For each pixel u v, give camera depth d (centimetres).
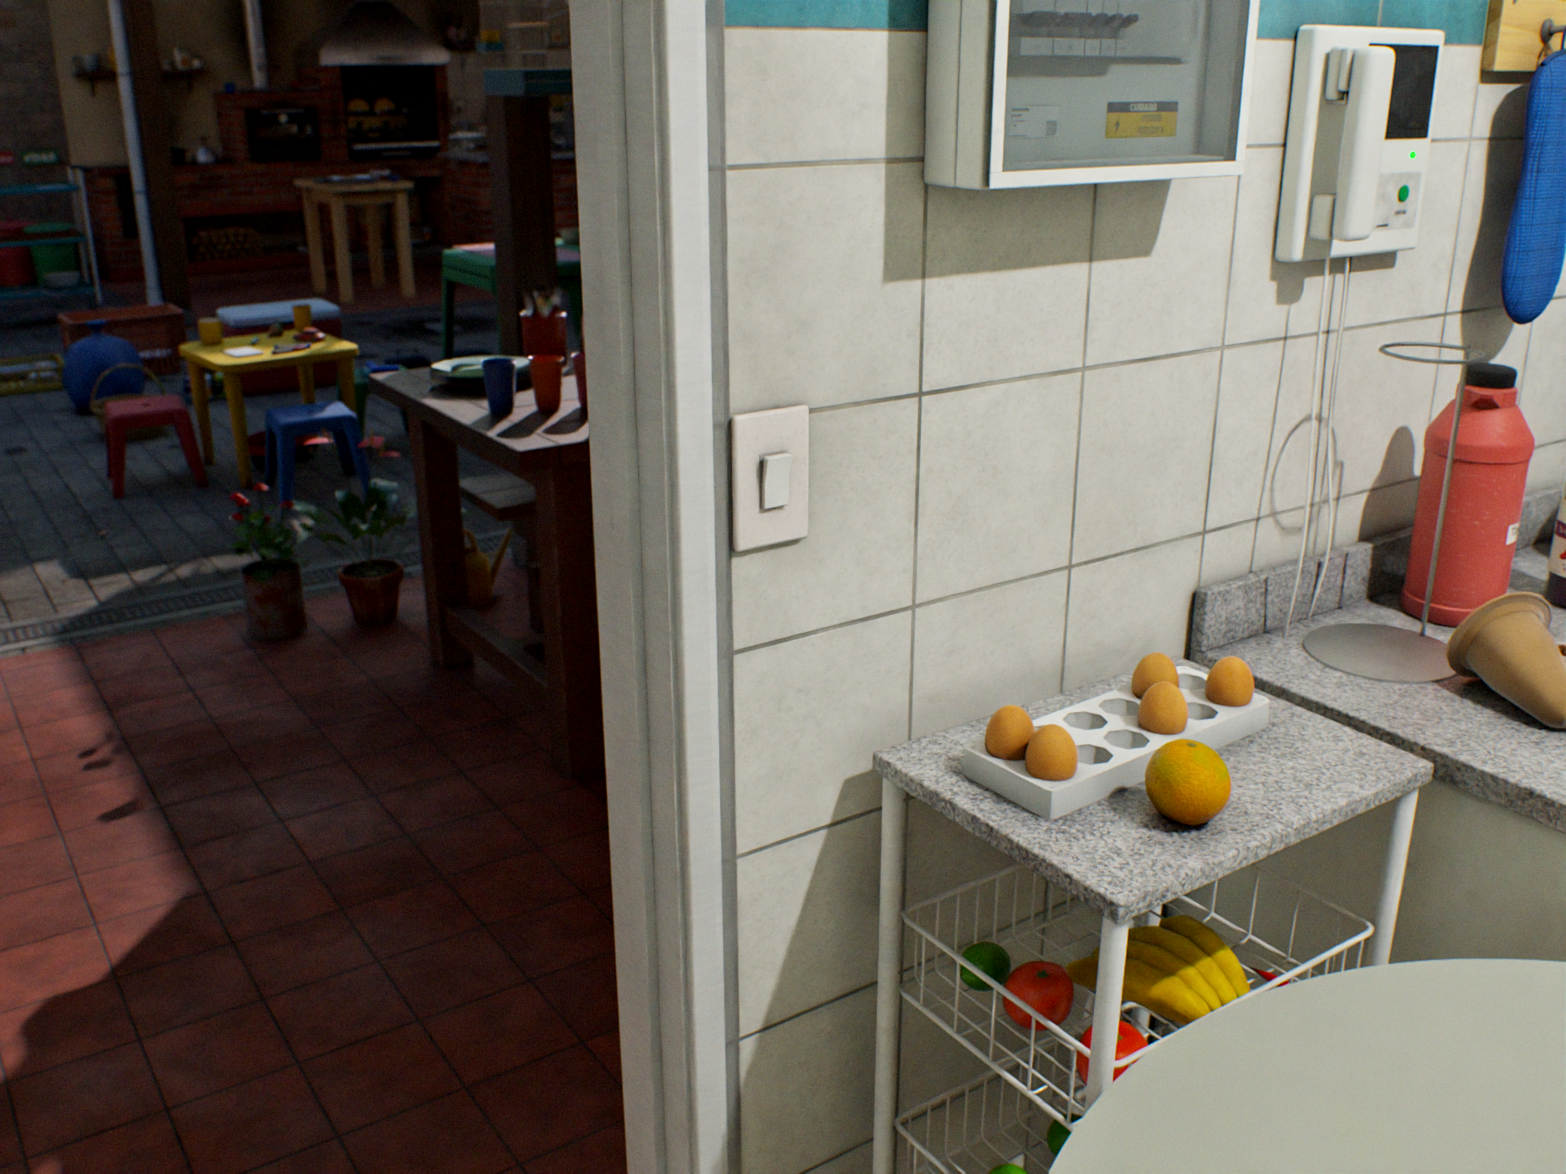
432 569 364.0
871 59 113.6
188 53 1073.2
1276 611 162.3
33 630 396.9
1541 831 127.9
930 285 123.5
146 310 745.4
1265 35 137.9
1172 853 114.9
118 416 515.0
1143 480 146.3
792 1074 142.4
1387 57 137.1
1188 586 155.4
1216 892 162.9
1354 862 146.0
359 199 927.4
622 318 114.3
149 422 520.0
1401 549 173.4
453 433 309.9
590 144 115.3
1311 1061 108.6
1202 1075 107.3
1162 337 141.8
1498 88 161.8
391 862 281.9
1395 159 150.6
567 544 297.4
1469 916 135.8
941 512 131.8
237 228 1092.0
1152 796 119.0
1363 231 142.8
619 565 123.1
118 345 646.6
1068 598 145.0
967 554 135.2
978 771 126.0
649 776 129.0
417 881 275.3
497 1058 226.0
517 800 305.9
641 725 126.9
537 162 403.1
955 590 135.7
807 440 119.9
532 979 245.8
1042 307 131.6
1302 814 120.7
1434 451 160.1
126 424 516.4
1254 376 151.6
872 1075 149.3
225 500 517.3
